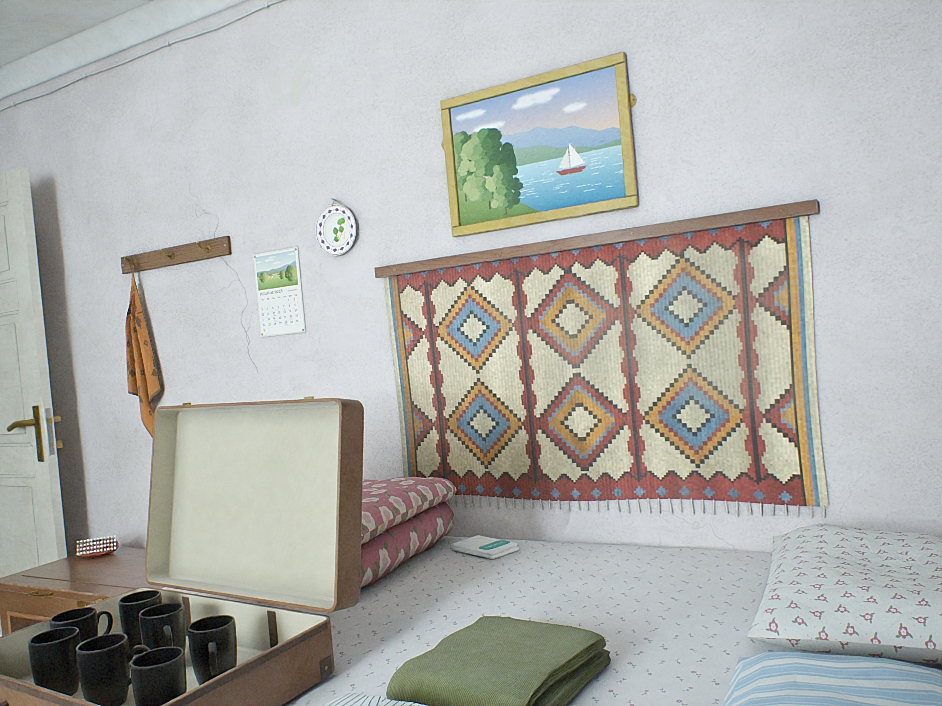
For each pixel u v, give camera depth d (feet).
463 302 7.541
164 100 9.402
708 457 6.490
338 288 8.290
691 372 6.519
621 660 4.335
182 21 9.107
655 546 6.777
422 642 4.847
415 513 6.604
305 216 8.451
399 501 6.392
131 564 8.872
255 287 8.865
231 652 4.351
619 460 6.872
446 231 7.607
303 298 8.532
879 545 4.943
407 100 7.735
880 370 5.855
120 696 4.192
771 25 6.080
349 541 4.626
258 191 8.757
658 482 6.709
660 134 6.546
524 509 7.373
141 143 9.643
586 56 6.818
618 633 4.719
